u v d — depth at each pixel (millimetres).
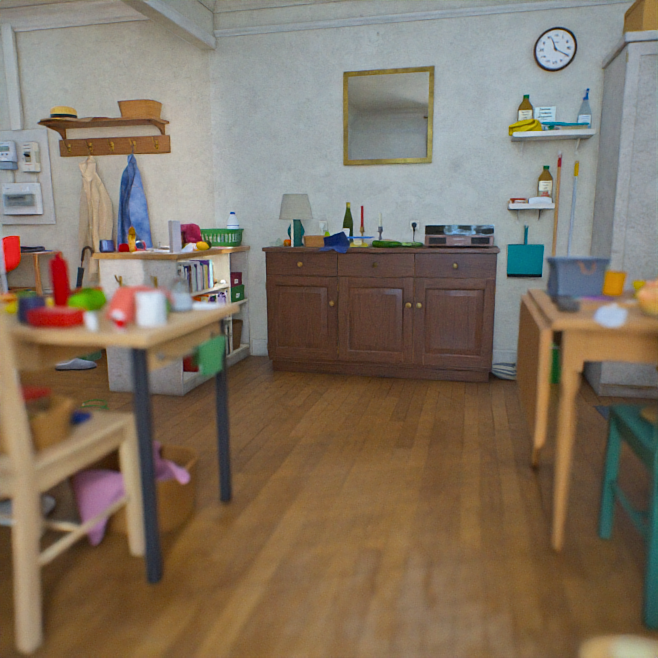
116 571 1748
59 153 4635
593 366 3619
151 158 4460
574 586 1664
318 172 4181
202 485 2315
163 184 4476
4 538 1934
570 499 2181
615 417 1825
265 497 2211
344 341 3879
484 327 3648
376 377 3895
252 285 4457
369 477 2379
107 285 3484
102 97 4462
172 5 3598
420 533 1951
